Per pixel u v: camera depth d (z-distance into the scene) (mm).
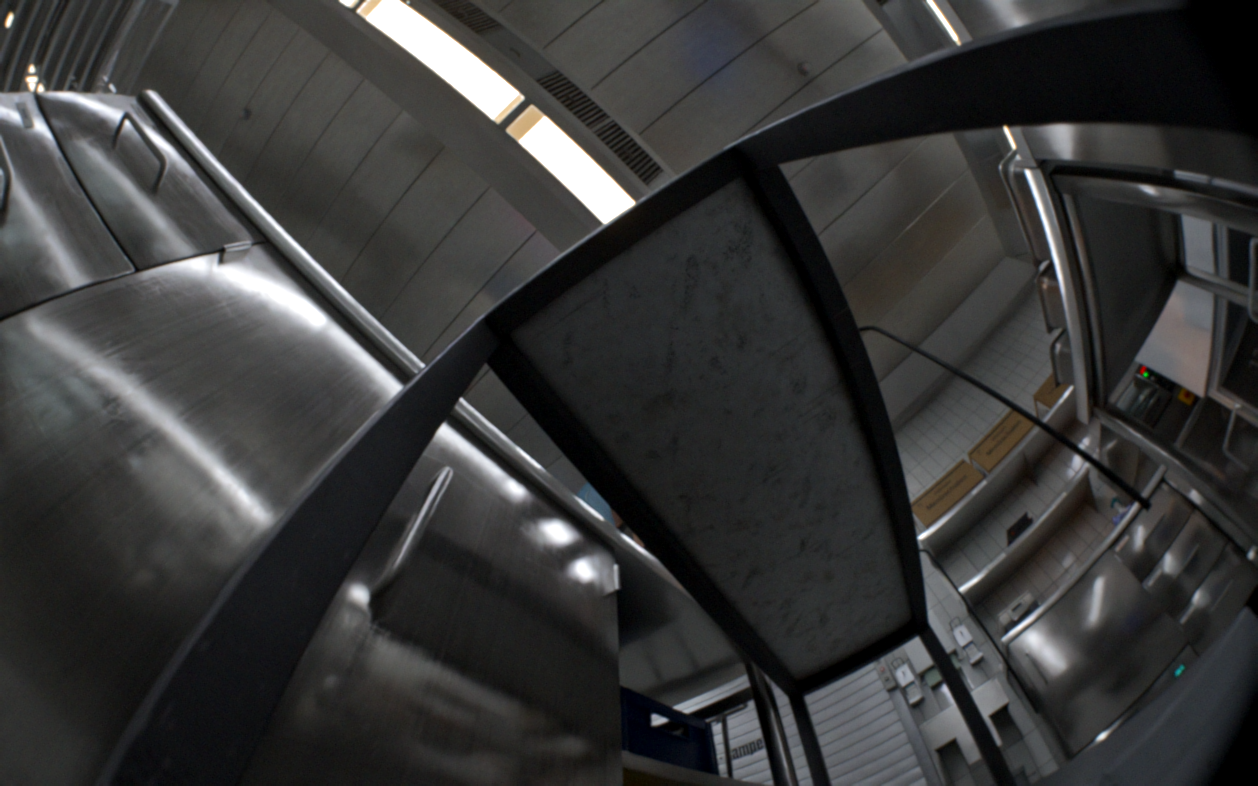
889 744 1445
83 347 184
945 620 1736
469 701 299
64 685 76
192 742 60
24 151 130
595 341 488
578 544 605
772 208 389
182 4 1557
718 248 438
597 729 370
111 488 169
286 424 344
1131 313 472
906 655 1791
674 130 2404
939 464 2457
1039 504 1608
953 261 2618
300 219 2640
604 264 451
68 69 452
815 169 2445
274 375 364
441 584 373
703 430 534
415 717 254
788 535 611
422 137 2430
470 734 274
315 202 2591
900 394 3016
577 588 529
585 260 418
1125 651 511
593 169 2302
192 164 400
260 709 86
